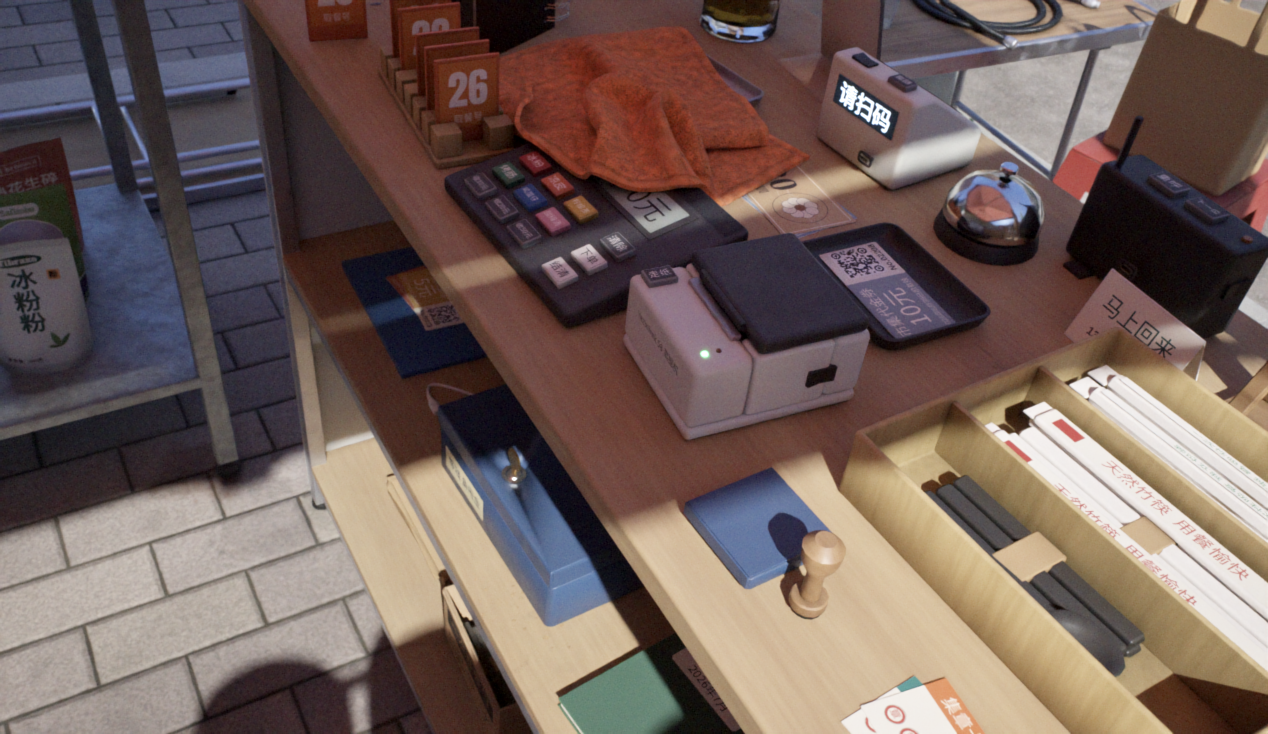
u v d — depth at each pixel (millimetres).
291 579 1742
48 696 1569
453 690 1508
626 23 1195
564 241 858
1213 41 1852
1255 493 710
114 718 1553
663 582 656
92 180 2439
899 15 2124
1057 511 670
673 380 733
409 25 994
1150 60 1937
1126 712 566
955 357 830
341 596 1726
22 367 1700
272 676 1617
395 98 1027
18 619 1655
